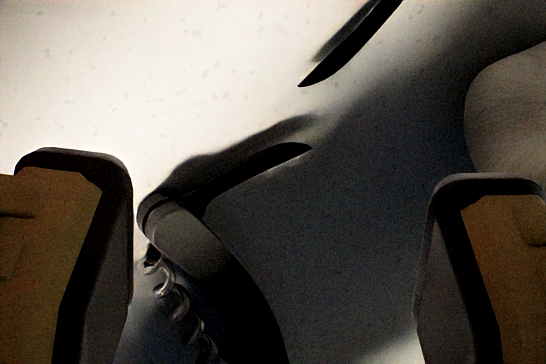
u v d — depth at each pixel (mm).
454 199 152
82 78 290
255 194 336
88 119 296
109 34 288
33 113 288
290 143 327
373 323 389
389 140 352
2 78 279
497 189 153
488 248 145
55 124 292
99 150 303
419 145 359
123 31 289
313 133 336
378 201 362
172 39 297
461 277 142
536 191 154
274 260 352
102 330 145
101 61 290
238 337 348
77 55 286
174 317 332
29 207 144
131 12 288
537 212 149
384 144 351
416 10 332
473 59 352
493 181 153
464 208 152
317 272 364
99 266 140
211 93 311
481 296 140
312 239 356
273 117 326
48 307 133
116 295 151
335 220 357
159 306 339
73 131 296
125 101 299
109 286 146
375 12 319
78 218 145
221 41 305
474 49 351
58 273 137
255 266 350
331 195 351
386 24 329
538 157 327
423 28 337
